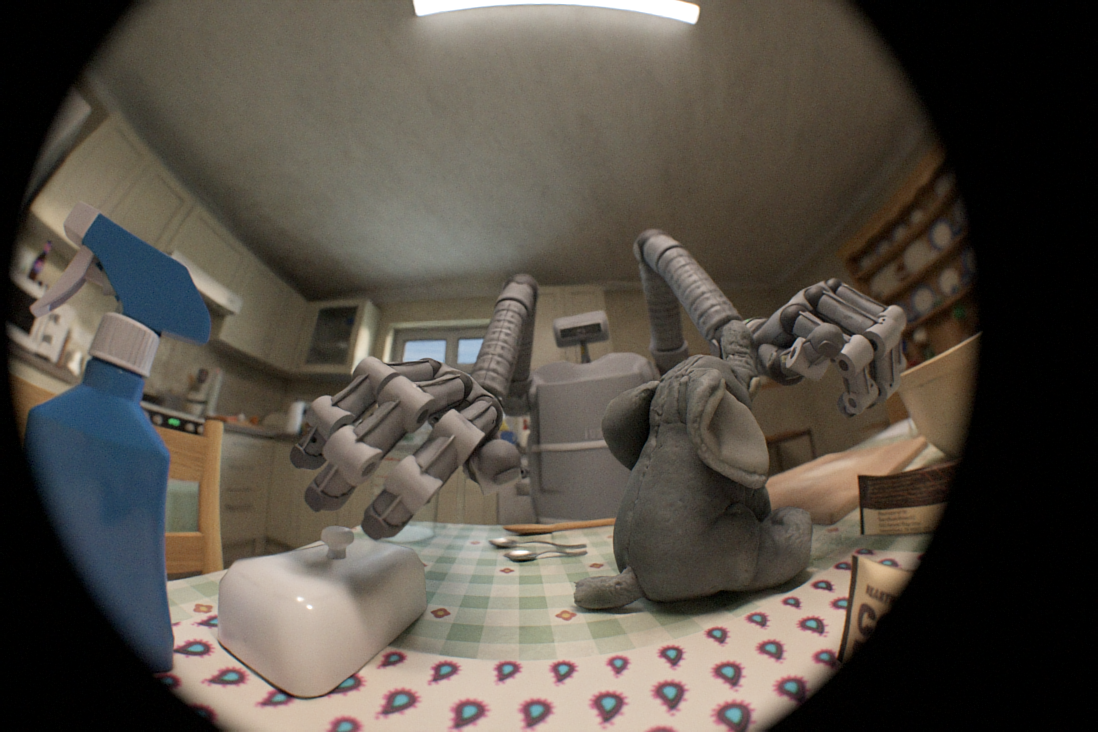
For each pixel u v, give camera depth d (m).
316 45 0.796
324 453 0.133
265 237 1.885
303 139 1.221
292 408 1.746
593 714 0.055
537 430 0.892
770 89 0.822
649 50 0.846
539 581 0.217
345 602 0.099
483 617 0.156
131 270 0.074
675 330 0.747
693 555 0.134
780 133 1.022
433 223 1.907
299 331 2.288
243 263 1.651
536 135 1.314
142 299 0.079
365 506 1.420
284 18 0.639
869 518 0.091
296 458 0.143
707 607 0.119
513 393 0.938
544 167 1.498
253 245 1.941
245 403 1.871
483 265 2.369
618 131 1.254
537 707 0.064
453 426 0.163
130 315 0.073
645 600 0.153
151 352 0.081
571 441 0.789
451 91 1.093
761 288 2.428
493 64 0.980
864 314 0.127
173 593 0.076
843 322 0.148
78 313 0.591
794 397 1.891
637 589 0.149
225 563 0.962
